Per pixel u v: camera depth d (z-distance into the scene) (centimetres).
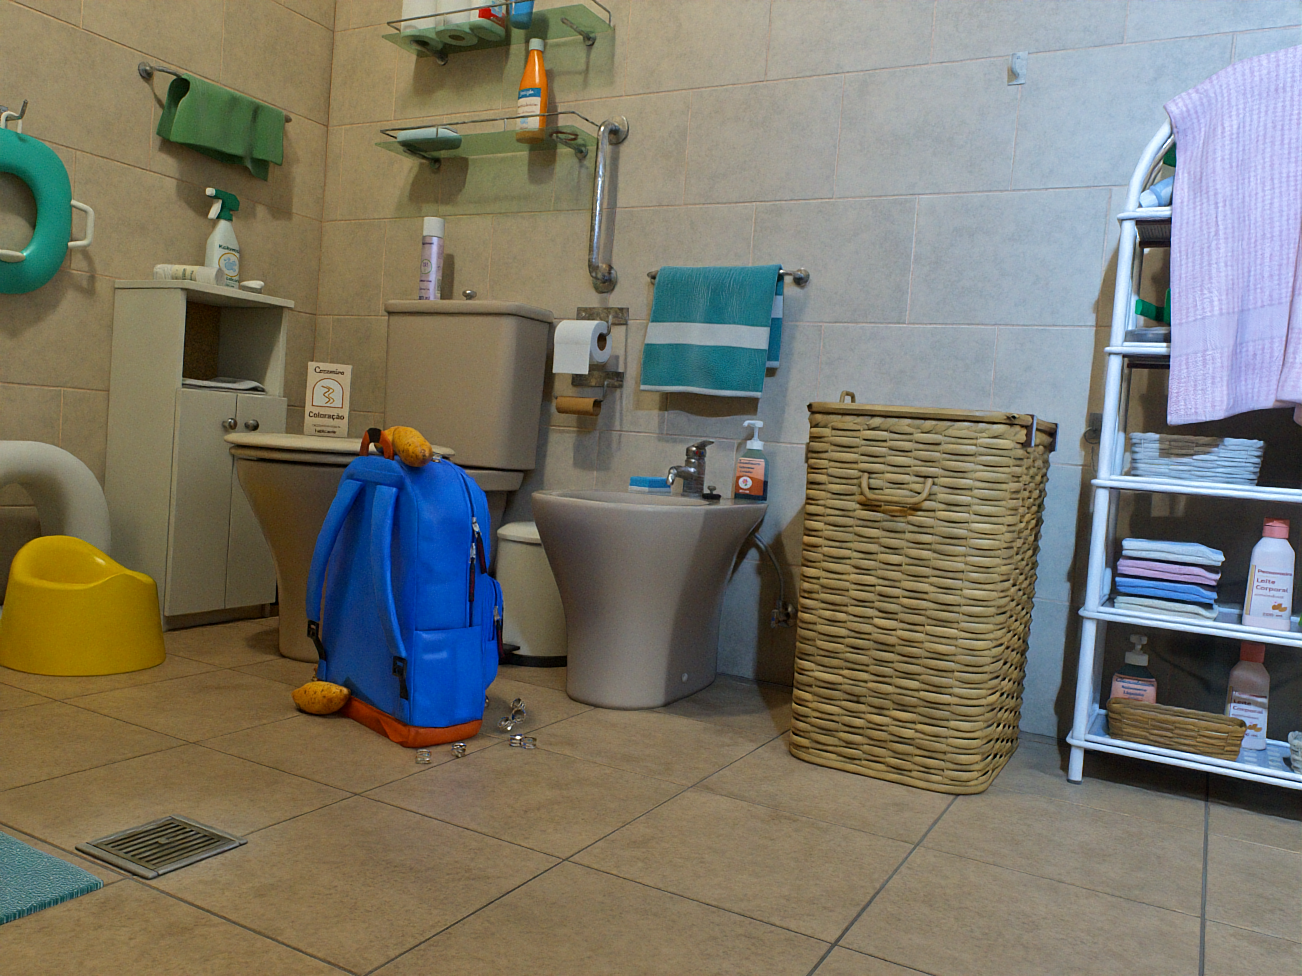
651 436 234.5
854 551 162.0
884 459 159.2
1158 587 163.3
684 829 134.0
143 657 192.3
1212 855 139.2
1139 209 162.0
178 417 222.2
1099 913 118.1
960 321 201.6
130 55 231.0
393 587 162.4
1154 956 108.6
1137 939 112.3
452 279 261.9
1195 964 107.5
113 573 205.6
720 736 177.8
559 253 246.3
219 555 234.1
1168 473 162.3
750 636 223.0
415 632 158.0
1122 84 187.7
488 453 233.6
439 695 159.5
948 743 155.7
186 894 105.8
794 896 116.4
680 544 183.5
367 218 275.6
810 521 166.1
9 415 215.0
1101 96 189.3
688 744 171.6
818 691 165.0
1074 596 191.8
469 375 235.8
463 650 162.9
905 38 206.6
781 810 144.2
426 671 158.3
